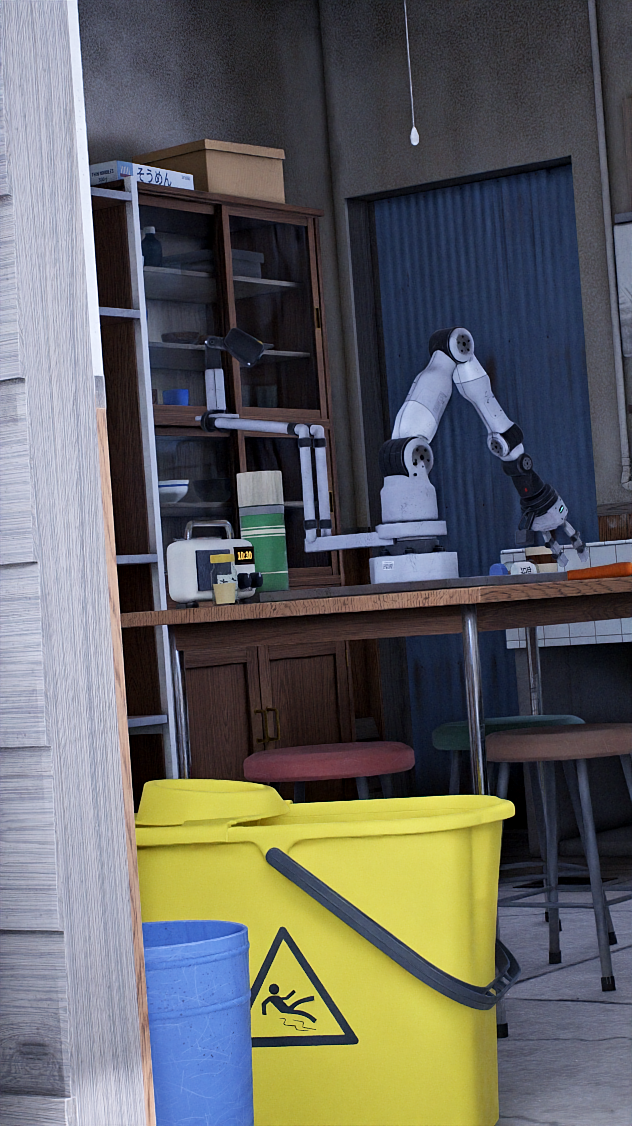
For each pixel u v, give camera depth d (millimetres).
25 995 2217
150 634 5914
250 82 7054
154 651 5909
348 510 7307
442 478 7310
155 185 6008
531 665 5105
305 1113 2964
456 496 7284
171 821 3051
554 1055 3627
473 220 7222
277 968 2966
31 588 2201
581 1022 3887
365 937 2900
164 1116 2435
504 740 4270
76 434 2250
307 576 6441
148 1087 2269
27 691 2202
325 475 4243
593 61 6794
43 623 2196
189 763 4157
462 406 7259
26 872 2209
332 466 6557
